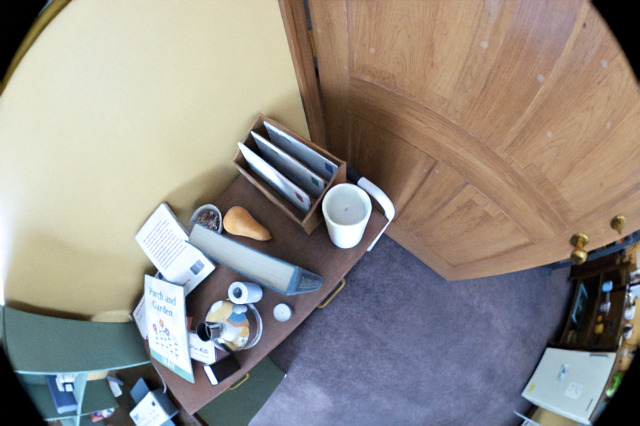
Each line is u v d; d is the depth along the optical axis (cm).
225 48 27.0
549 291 78.6
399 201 79.3
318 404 83.8
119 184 26.0
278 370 92.7
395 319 100.6
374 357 93.2
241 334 30.6
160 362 33.3
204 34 21.6
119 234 30.6
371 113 51.0
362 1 22.8
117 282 34.2
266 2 23.7
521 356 66.6
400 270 111.2
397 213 89.6
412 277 108.5
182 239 38.4
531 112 17.6
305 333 103.8
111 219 27.2
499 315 86.4
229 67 31.1
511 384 58.7
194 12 16.5
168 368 32.6
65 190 14.2
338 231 29.9
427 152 47.5
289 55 39.4
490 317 87.8
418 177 59.4
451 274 91.7
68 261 17.7
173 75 23.2
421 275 108.1
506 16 8.6
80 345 14.9
